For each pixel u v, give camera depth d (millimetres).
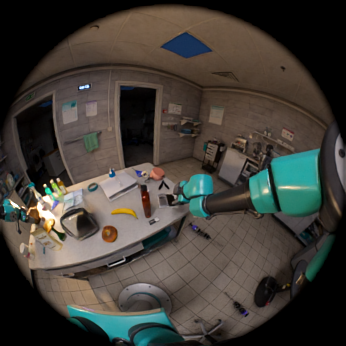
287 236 821
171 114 2172
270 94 847
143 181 829
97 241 363
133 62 887
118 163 2052
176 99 1986
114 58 610
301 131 600
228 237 1137
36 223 215
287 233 875
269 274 432
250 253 848
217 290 524
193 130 2670
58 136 911
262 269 561
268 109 1089
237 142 1882
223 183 2283
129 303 331
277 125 1077
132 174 903
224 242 1077
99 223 454
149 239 904
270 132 1288
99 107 1192
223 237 1146
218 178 2457
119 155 1963
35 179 1401
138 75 1187
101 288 425
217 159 2455
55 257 163
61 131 920
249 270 634
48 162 1526
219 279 646
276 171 76
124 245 386
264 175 96
